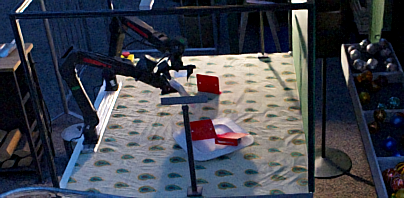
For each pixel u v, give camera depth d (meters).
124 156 2.891
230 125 3.056
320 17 3.812
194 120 3.154
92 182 2.723
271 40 6.318
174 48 3.022
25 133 4.485
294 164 2.795
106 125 3.136
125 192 2.654
